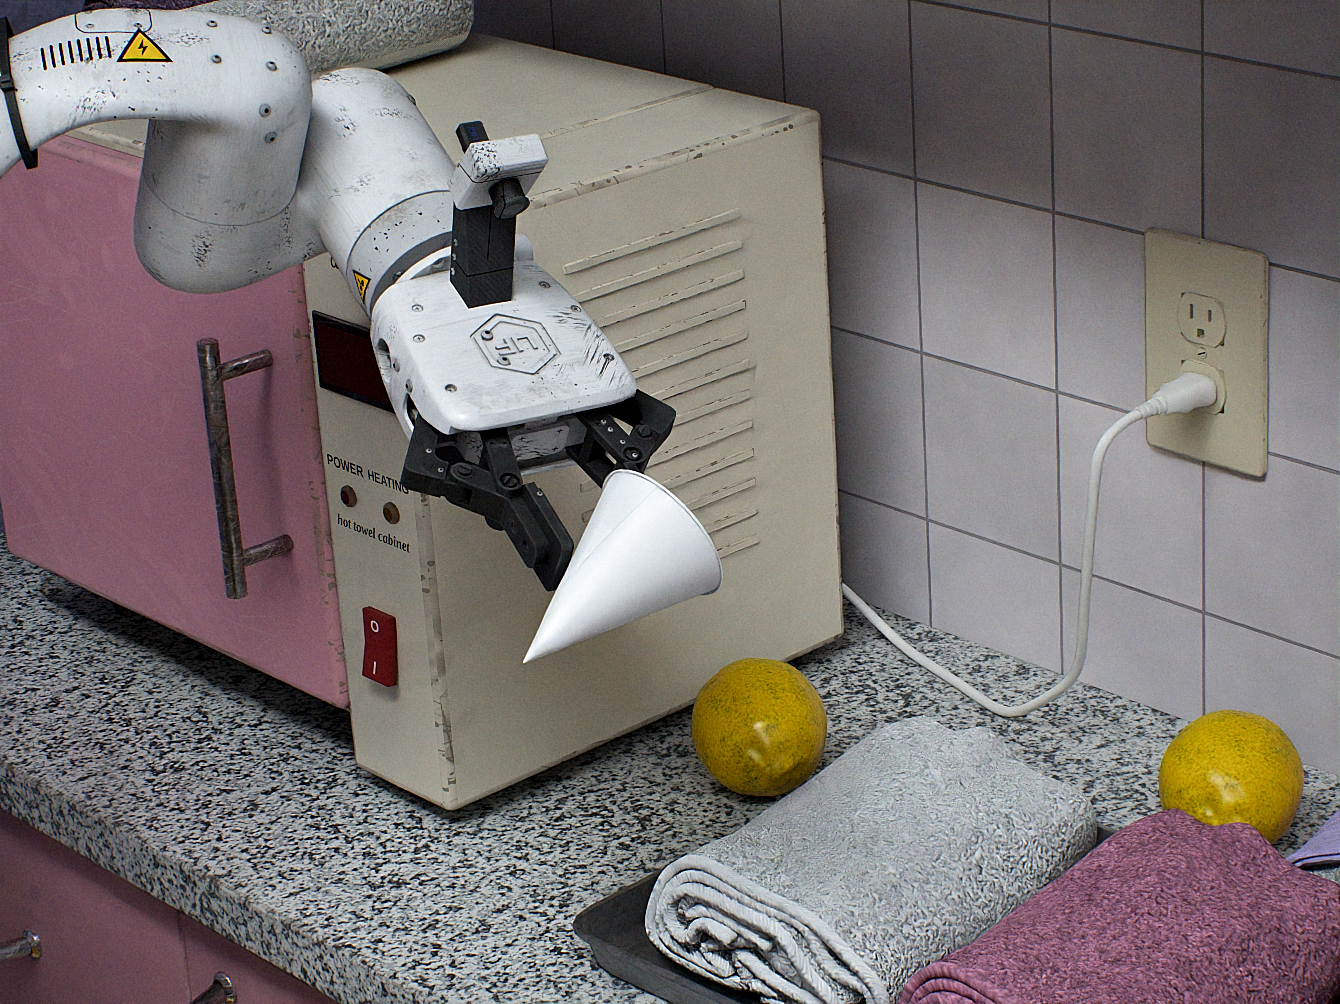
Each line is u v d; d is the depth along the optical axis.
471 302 1.573
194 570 1.982
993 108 1.912
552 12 2.183
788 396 1.956
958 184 1.951
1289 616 1.857
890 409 2.052
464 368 1.545
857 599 2.067
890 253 2.011
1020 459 1.980
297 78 1.583
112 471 2.020
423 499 1.788
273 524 1.900
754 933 1.652
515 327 1.573
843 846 1.675
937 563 2.062
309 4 1.988
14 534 2.139
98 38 1.560
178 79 1.556
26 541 2.130
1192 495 1.885
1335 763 1.864
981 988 1.544
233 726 2.013
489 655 1.846
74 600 2.206
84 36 1.561
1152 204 1.843
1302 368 1.797
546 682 1.880
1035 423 1.962
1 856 2.069
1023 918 1.616
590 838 1.852
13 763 1.984
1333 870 1.701
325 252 1.666
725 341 1.907
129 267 1.935
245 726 2.012
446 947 1.749
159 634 2.147
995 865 1.689
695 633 1.951
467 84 2.017
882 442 2.067
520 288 1.592
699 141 1.871
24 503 2.117
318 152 1.639
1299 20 1.729
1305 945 1.589
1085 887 1.620
